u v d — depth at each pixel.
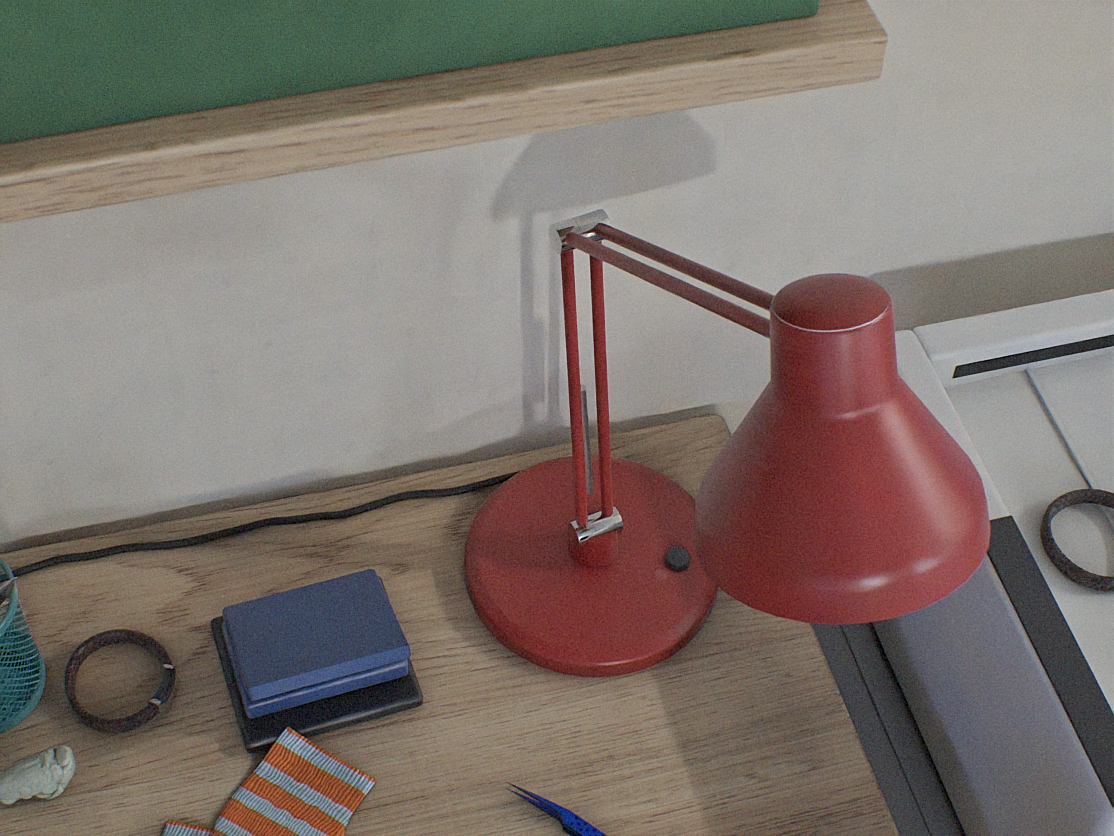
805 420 0.786
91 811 1.099
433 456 1.286
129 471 1.209
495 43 0.655
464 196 1.101
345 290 1.135
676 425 1.307
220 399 1.180
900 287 1.285
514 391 1.256
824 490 0.782
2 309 1.067
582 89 0.661
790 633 1.199
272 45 0.628
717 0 0.668
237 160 0.642
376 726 1.144
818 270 1.246
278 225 1.077
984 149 1.197
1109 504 1.146
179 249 1.070
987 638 1.103
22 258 1.041
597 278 1.063
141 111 0.634
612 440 1.296
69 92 0.619
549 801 1.103
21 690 1.120
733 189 1.161
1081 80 1.171
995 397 1.209
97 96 0.624
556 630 1.172
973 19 1.103
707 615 1.199
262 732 1.125
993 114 1.173
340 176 1.061
